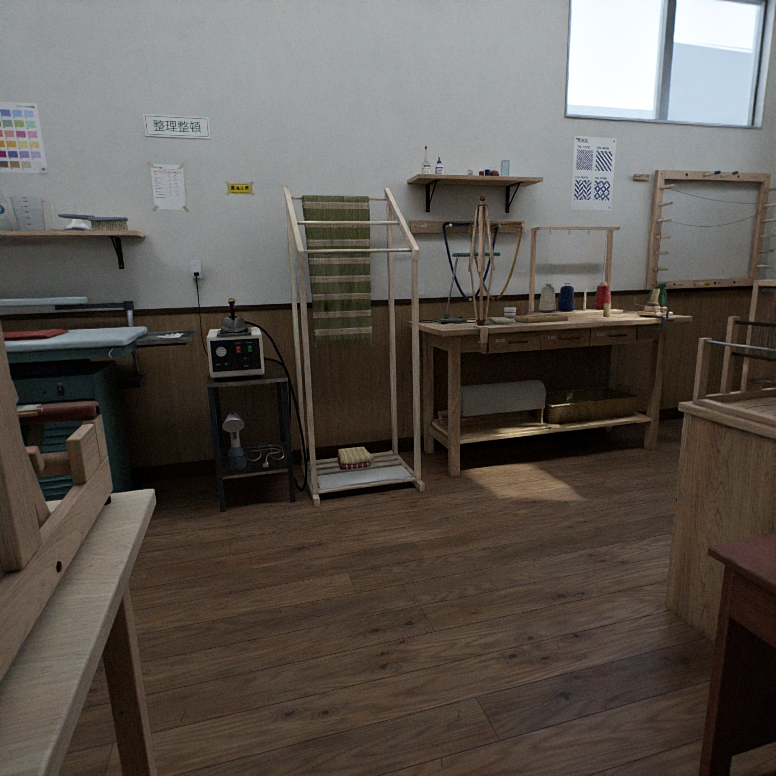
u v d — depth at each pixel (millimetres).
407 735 1246
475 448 3255
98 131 2464
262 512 2446
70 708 451
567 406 3012
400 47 2757
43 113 2392
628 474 2784
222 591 1838
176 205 2614
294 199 2638
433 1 2756
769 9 3348
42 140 2410
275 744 1231
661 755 1179
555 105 3055
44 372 2166
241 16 2530
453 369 2685
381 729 1265
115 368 2514
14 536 513
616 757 1177
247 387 2894
